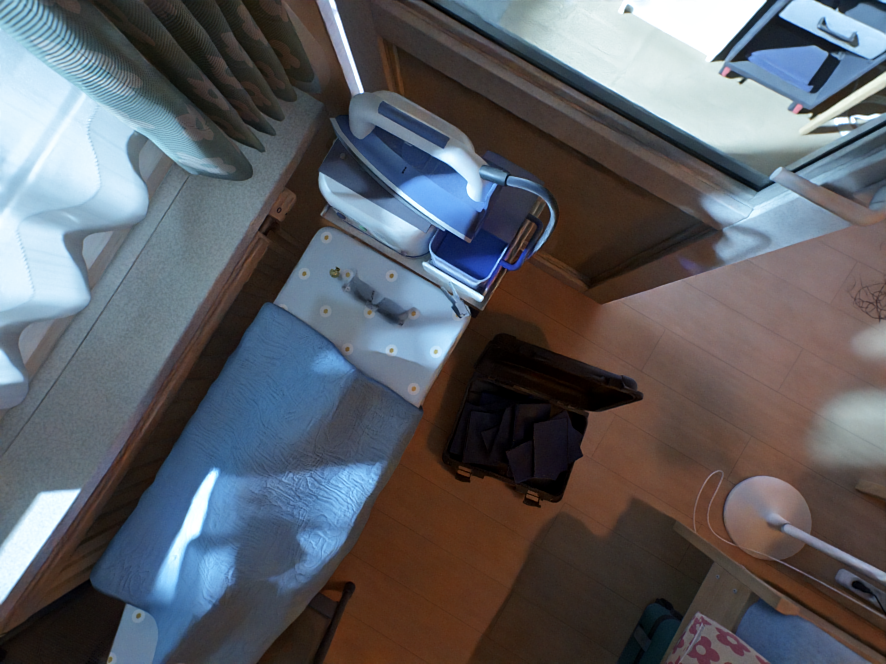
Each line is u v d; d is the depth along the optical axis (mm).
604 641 1518
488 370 1447
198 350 804
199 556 683
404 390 758
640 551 1528
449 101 917
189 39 411
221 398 744
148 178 622
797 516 1502
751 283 1562
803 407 1545
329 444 709
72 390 656
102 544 902
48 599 829
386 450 739
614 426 1545
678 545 1529
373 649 1520
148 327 660
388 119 504
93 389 656
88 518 786
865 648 1199
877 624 1295
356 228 753
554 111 704
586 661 1515
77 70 361
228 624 714
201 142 464
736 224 720
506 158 1011
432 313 763
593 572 1526
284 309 755
